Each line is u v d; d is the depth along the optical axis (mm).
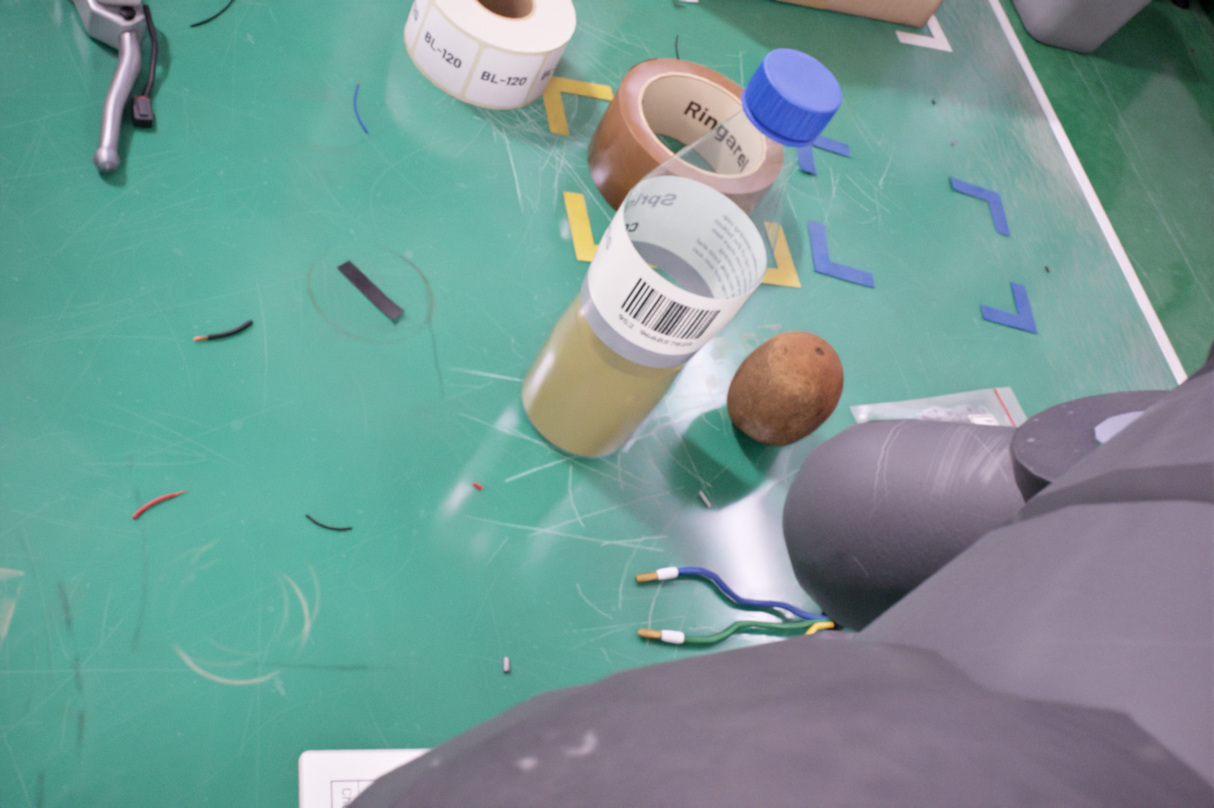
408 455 573
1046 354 803
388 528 548
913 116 896
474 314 635
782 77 453
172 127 625
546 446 606
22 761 441
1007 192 890
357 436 568
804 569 101
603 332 543
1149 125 2756
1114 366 825
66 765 446
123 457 518
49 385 523
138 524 505
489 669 530
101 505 503
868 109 879
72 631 472
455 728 510
